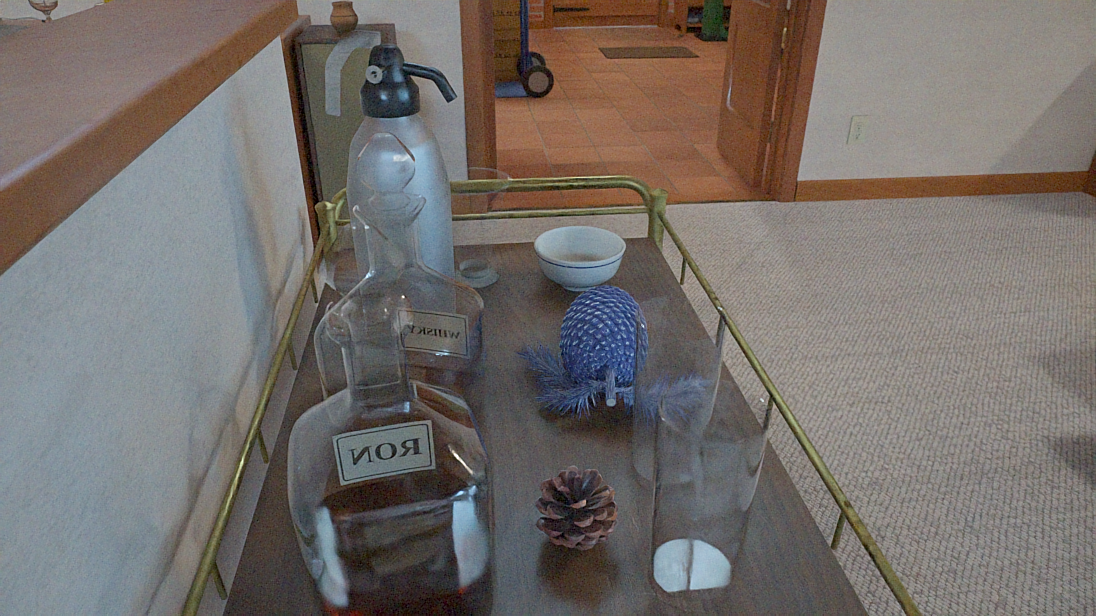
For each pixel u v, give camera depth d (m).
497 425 0.665
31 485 0.359
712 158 3.699
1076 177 3.270
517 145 3.878
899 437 1.823
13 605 0.340
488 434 0.654
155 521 0.494
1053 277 2.573
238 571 0.521
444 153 2.944
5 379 0.344
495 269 0.935
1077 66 3.037
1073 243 2.821
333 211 0.959
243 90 0.750
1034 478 1.693
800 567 0.525
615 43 6.423
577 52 6.067
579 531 0.518
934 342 2.204
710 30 6.506
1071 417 1.889
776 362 2.113
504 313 0.839
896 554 1.501
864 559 1.490
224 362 0.651
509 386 0.717
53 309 0.387
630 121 4.278
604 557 0.534
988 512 1.601
